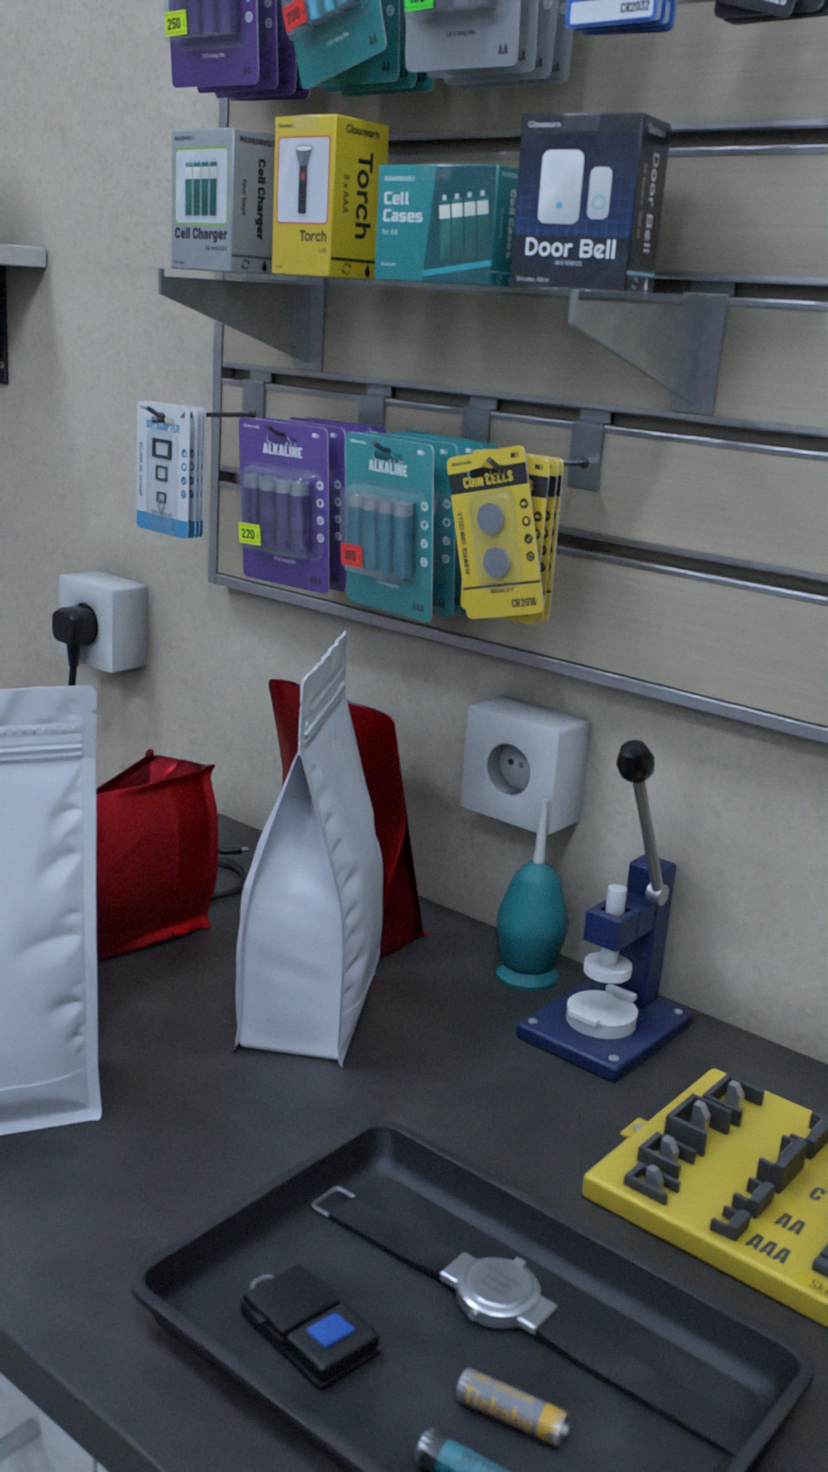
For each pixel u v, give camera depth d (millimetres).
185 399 1170
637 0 710
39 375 1297
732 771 894
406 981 958
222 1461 551
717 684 866
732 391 821
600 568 906
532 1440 569
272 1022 845
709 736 900
